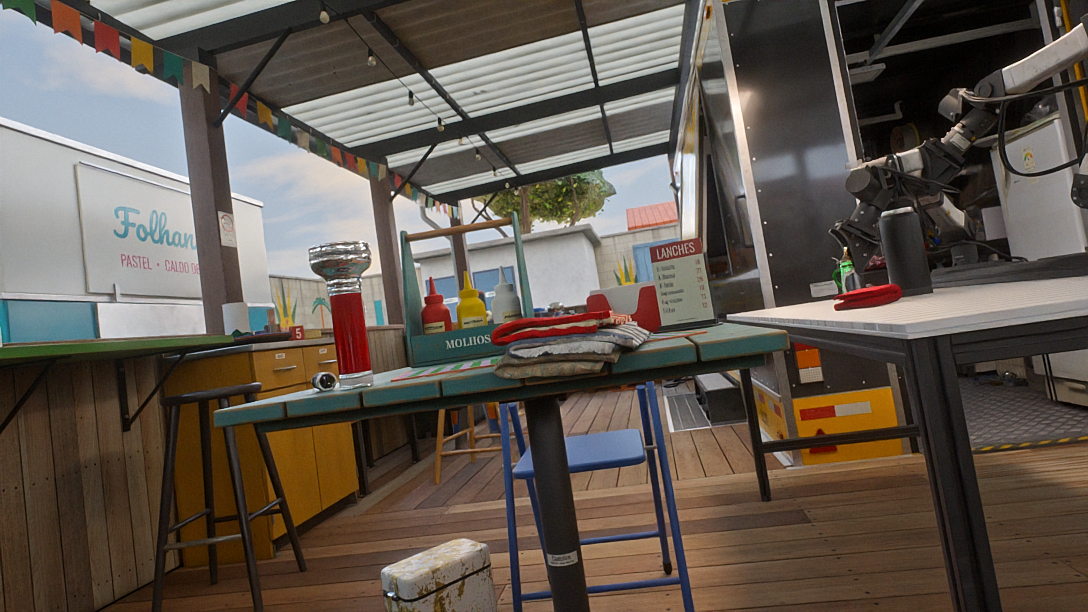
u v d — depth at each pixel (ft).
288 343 9.416
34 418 6.983
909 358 2.386
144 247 17.367
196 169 10.640
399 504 10.356
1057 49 4.093
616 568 6.371
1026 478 7.178
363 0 10.548
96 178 16.071
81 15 10.324
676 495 8.555
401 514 9.711
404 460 14.386
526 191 52.803
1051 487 6.797
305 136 13.832
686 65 15.817
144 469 8.324
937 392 2.291
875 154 17.780
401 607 4.228
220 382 8.644
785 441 7.723
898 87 16.333
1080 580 4.805
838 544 6.139
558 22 13.731
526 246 40.497
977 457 8.238
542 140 21.964
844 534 6.363
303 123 16.384
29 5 7.630
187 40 11.040
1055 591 4.704
